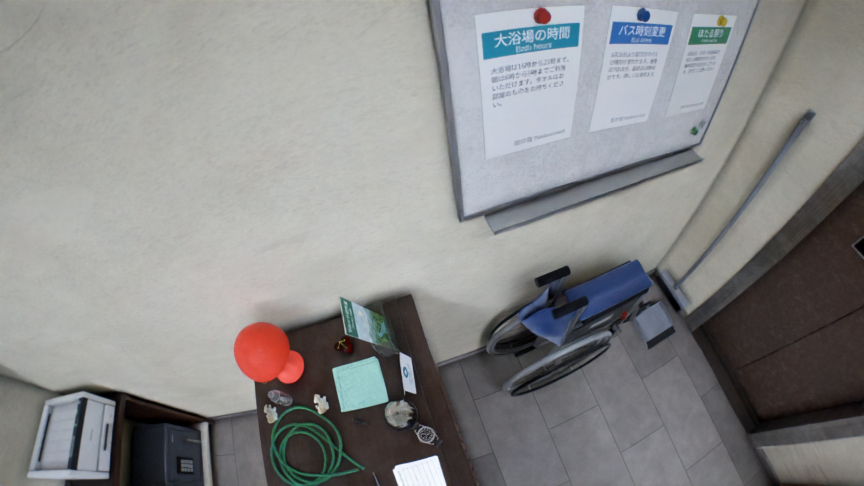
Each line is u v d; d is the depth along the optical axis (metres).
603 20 0.437
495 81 0.496
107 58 0.251
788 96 0.632
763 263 0.925
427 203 0.696
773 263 0.871
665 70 0.555
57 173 0.310
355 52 0.404
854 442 0.500
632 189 0.921
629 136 0.700
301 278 0.756
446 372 1.628
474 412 1.478
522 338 1.636
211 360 0.946
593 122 0.630
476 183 0.677
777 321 0.953
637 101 0.611
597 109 0.603
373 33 0.390
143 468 0.998
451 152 0.589
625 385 1.413
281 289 0.764
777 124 0.714
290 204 0.578
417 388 0.761
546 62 0.488
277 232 0.619
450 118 0.528
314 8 0.334
